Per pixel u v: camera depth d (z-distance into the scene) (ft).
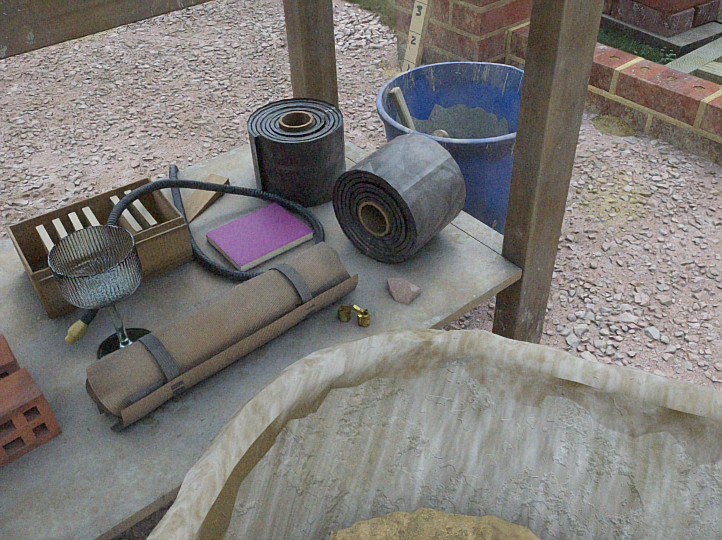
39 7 1.325
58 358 2.750
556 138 2.703
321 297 2.769
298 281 2.726
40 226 3.048
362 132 5.663
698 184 4.933
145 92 6.334
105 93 6.358
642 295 4.054
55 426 2.441
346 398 1.382
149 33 7.457
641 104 5.400
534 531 1.291
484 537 1.181
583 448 1.314
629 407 1.303
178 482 2.303
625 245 4.428
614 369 1.323
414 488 1.347
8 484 2.318
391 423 1.386
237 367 2.683
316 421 1.360
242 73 6.606
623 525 1.259
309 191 3.430
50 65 6.870
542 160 2.721
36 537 2.169
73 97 6.327
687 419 1.275
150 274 3.094
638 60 5.554
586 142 5.426
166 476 2.322
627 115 5.538
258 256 3.133
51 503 2.258
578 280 4.196
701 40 6.549
